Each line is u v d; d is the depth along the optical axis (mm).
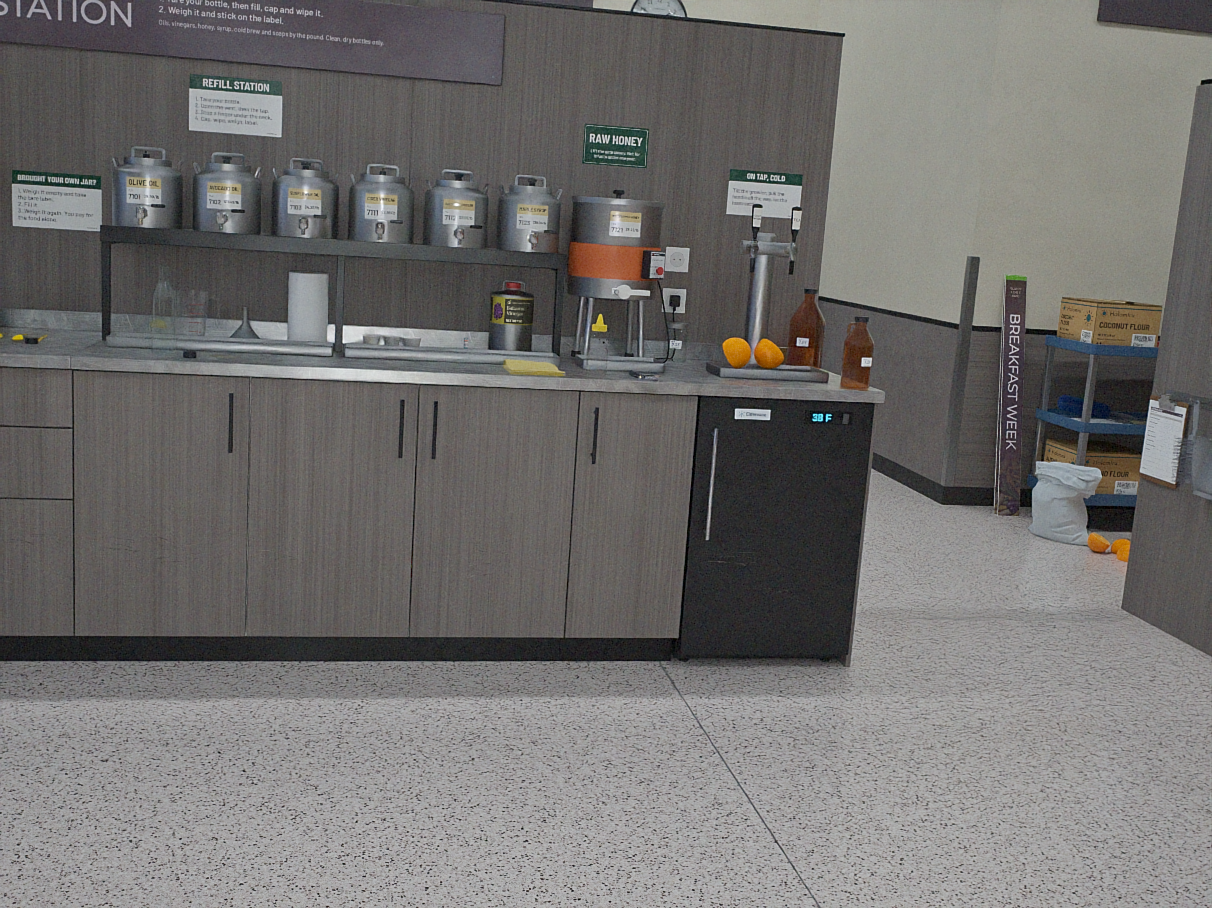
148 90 3973
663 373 3990
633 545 3879
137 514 3588
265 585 3693
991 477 6792
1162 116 6591
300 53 4018
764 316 4173
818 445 3923
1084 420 6219
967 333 6611
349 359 3799
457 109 4156
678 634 3961
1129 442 6907
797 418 3894
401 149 4147
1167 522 4748
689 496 3883
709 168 4347
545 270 4308
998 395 6711
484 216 4022
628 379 3779
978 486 6788
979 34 6535
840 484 3961
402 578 3764
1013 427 6599
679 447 3848
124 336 3818
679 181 4336
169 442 3567
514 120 4197
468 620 3826
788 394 3854
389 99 4111
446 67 4108
